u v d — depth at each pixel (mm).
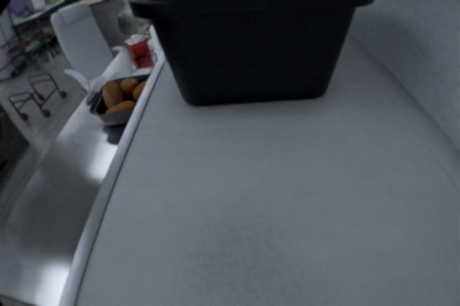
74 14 1880
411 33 267
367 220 174
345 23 212
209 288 150
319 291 144
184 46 223
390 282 143
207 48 226
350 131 243
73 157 786
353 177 203
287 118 264
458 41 196
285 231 174
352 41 404
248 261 161
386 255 155
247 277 153
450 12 197
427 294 134
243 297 145
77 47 2051
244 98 278
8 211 1826
